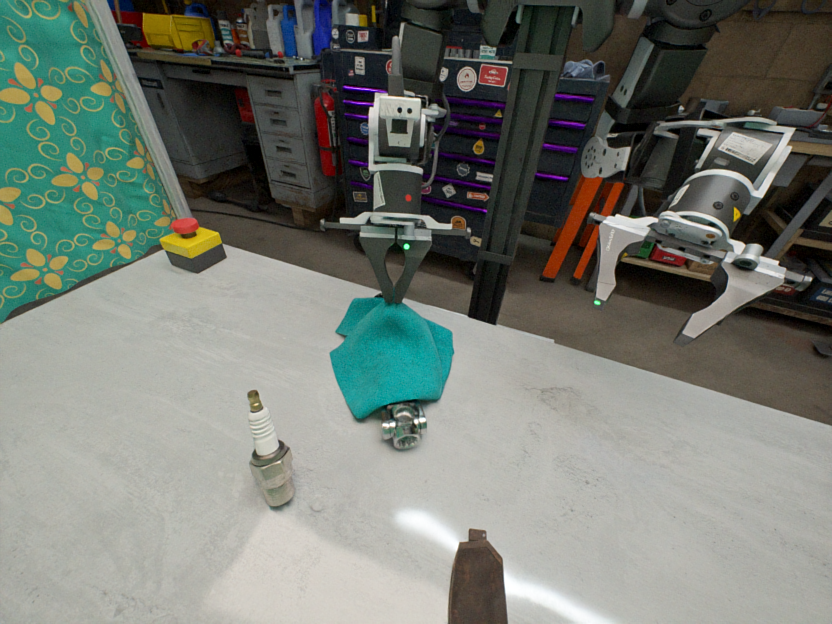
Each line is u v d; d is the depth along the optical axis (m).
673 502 0.339
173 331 0.495
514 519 0.320
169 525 0.304
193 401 0.405
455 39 1.643
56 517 0.304
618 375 0.468
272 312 0.538
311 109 1.927
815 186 1.594
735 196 0.299
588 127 1.294
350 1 2.029
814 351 1.632
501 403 0.423
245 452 0.359
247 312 0.536
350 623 0.259
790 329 1.757
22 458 0.343
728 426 0.412
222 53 1.958
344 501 0.326
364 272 1.993
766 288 0.275
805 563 0.303
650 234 0.332
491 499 0.333
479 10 0.439
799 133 1.363
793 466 0.375
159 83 2.167
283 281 0.606
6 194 0.471
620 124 0.489
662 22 0.383
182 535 0.298
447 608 0.268
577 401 0.430
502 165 0.526
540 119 0.466
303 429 0.383
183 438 0.368
